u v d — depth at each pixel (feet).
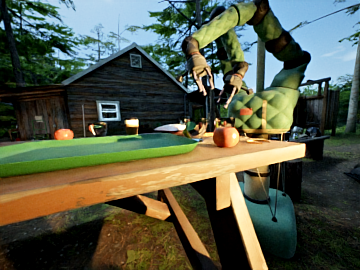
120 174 0.570
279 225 2.330
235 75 2.096
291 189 3.814
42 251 2.549
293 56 2.164
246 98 2.552
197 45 1.824
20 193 0.447
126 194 0.581
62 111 22.326
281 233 2.258
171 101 24.924
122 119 21.557
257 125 2.478
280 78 2.382
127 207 1.617
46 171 0.616
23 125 20.469
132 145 1.284
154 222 3.198
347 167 6.218
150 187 0.620
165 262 2.270
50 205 0.481
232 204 0.903
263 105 2.376
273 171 3.945
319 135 7.457
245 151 0.903
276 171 3.900
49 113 21.640
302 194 4.140
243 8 1.731
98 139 1.532
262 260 0.820
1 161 0.838
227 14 1.741
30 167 0.574
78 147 1.277
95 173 0.589
